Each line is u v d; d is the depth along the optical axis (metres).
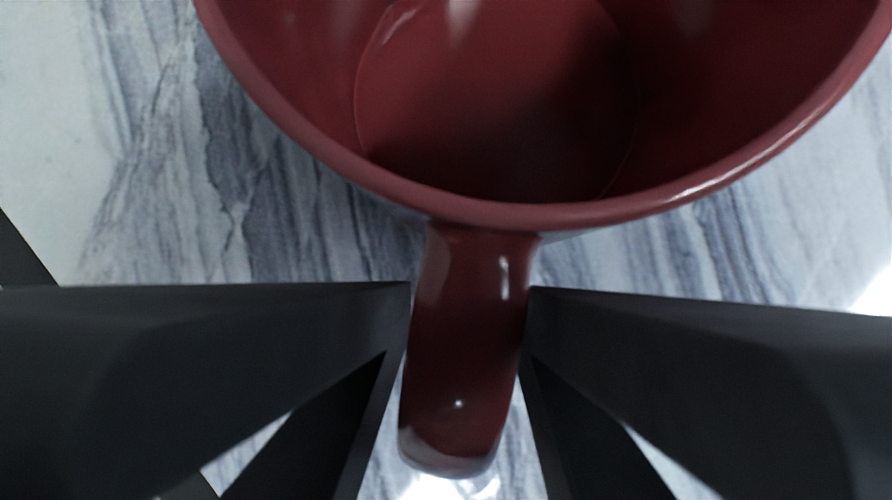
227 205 0.160
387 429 0.155
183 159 0.161
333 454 0.069
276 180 0.159
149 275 0.160
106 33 0.164
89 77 0.163
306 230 0.158
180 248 0.160
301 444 0.071
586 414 0.075
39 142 0.163
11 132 0.163
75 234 0.161
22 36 0.165
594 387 0.056
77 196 0.162
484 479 0.153
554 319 0.071
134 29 0.163
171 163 0.161
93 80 0.163
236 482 0.066
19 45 0.165
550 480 0.073
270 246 0.158
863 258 0.151
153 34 0.163
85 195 0.162
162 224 0.160
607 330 0.052
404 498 0.154
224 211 0.159
